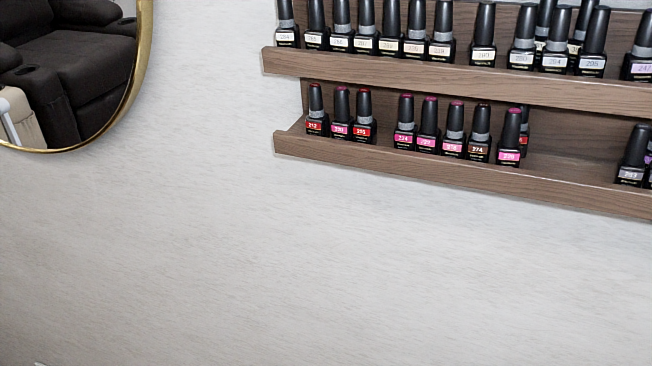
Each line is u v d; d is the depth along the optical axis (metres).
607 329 0.780
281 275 1.013
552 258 0.752
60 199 1.179
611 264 0.720
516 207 0.732
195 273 1.124
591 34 0.513
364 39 0.602
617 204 0.565
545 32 0.561
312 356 1.115
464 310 0.873
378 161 0.659
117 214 1.122
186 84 0.852
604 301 0.756
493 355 0.901
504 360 0.897
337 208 0.865
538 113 0.638
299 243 0.945
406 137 0.649
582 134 0.630
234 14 0.747
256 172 0.894
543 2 0.549
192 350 1.304
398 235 0.844
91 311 1.409
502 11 0.593
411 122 0.645
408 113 0.638
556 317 0.805
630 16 0.546
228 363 1.268
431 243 0.825
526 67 0.546
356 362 1.065
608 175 0.606
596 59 0.519
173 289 1.191
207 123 0.879
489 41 0.552
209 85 0.834
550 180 0.581
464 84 0.562
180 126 0.908
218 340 1.231
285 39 0.642
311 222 0.906
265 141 0.850
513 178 0.597
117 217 1.128
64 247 1.286
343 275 0.944
